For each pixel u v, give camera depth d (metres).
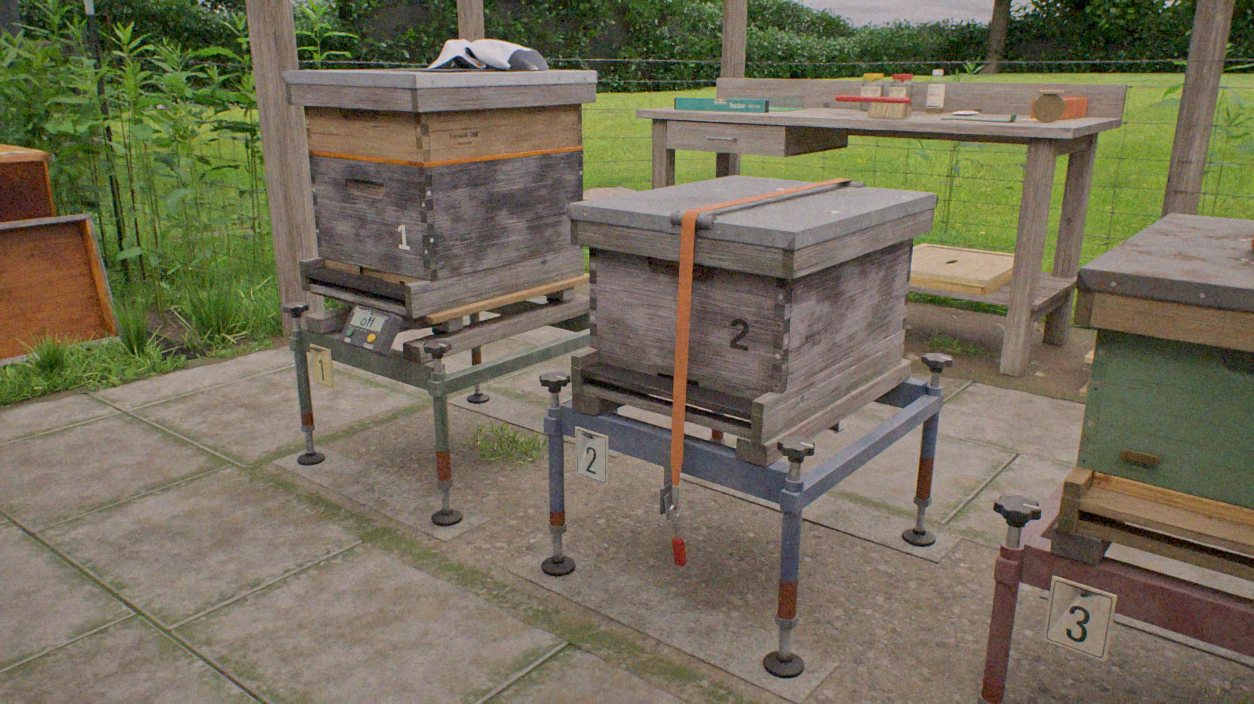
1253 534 1.159
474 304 2.169
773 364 1.561
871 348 1.824
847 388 1.773
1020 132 2.926
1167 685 1.609
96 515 2.193
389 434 2.658
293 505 2.240
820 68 34.294
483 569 1.961
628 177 7.943
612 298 1.748
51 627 1.770
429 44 21.386
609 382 1.726
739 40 4.389
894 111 3.224
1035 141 2.931
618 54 26.142
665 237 1.609
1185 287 1.141
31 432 2.674
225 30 17.980
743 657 1.668
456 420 2.760
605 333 1.779
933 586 1.902
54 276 3.361
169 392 2.987
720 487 2.323
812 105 3.951
